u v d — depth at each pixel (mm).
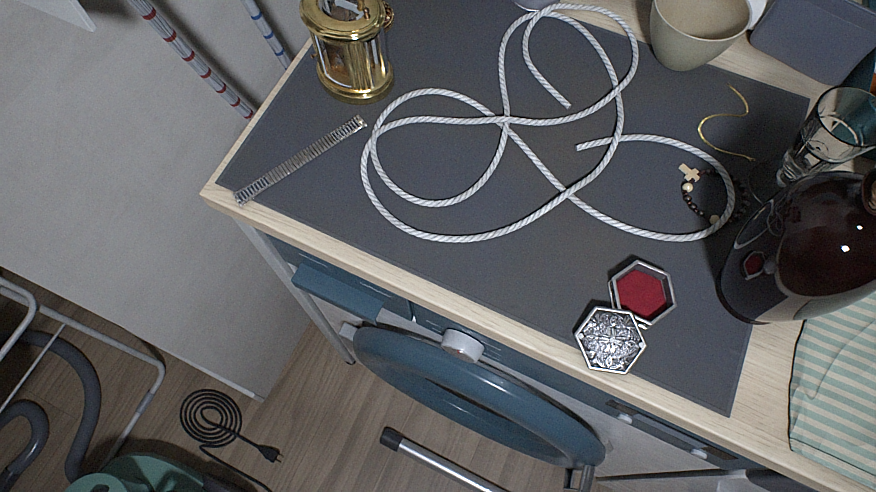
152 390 1406
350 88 624
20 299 1073
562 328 533
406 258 565
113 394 1421
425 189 596
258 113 643
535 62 660
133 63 620
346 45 562
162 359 1454
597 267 557
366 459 1347
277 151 619
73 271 657
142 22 610
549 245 567
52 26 518
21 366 1454
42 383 1436
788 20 609
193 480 1228
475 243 570
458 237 566
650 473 969
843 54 596
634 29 680
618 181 595
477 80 651
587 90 642
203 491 1219
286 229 584
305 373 1432
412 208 587
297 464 1346
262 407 1401
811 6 585
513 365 685
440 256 565
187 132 747
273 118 636
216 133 805
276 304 1239
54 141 567
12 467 1323
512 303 544
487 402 763
